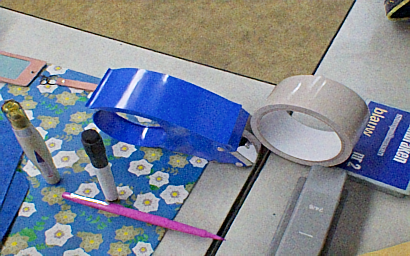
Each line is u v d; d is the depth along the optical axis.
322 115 0.456
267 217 0.495
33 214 0.493
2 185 0.504
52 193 0.507
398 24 0.666
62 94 0.585
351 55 0.631
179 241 0.479
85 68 0.613
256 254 0.472
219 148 0.498
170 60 0.623
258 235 0.484
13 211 0.491
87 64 0.617
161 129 0.549
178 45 1.845
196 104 0.499
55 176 0.500
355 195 0.511
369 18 0.672
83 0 1.987
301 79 0.490
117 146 0.542
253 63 1.795
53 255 0.469
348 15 0.676
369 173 0.511
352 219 0.495
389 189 0.504
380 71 0.615
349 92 0.480
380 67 0.619
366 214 0.499
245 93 0.592
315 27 1.911
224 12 1.957
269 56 1.817
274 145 0.526
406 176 0.509
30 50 0.629
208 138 0.488
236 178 0.521
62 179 0.517
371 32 0.656
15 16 0.666
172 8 1.967
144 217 0.481
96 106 0.487
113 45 0.637
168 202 0.502
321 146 0.528
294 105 0.462
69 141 0.545
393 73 0.613
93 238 0.479
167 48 1.835
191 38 1.868
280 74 1.764
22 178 0.514
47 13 1.937
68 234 0.481
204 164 0.529
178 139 0.507
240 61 1.800
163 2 1.988
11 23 0.658
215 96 0.514
